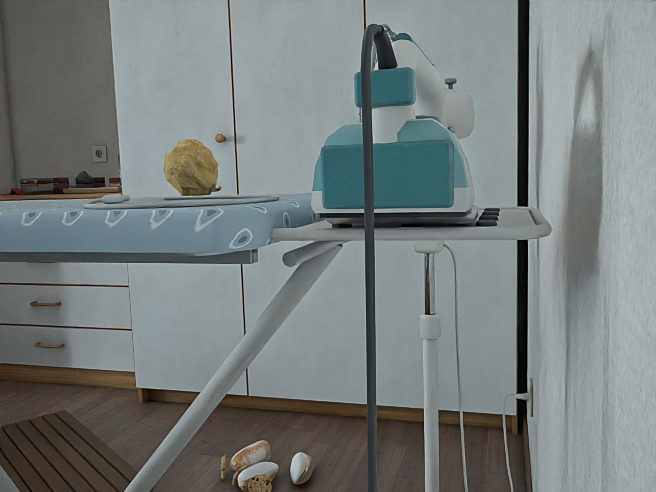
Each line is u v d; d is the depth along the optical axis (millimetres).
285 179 2213
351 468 1907
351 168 455
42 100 3157
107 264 2639
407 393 2183
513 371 2071
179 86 2285
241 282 2311
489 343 2082
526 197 2220
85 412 2447
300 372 2288
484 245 2048
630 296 324
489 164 2012
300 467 1782
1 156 3167
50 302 2746
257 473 1770
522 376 2532
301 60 2144
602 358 421
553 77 887
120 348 2673
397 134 445
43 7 3090
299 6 2123
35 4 3101
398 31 2041
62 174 3178
